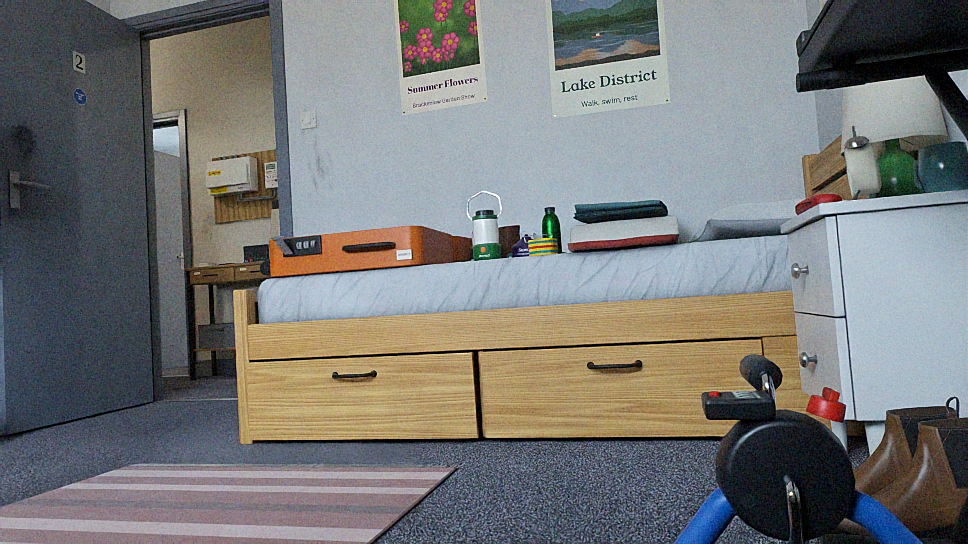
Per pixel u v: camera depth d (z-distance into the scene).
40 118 2.807
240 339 2.096
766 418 0.667
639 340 1.759
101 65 3.178
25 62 2.753
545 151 2.854
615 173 2.768
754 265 1.723
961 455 0.955
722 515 0.690
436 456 1.741
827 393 0.675
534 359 1.815
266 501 1.394
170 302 5.877
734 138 2.644
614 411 1.751
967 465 0.952
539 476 1.477
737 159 2.638
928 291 1.173
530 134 2.875
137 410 3.108
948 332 1.163
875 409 1.189
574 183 2.814
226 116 4.919
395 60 3.064
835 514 0.646
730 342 1.678
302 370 2.009
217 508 1.366
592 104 2.804
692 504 1.219
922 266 1.177
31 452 2.188
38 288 2.733
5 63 2.659
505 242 2.627
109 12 3.525
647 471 1.457
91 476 1.771
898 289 1.186
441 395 1.885
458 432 1.867
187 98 5.020
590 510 1.220
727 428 1.673
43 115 2.823
